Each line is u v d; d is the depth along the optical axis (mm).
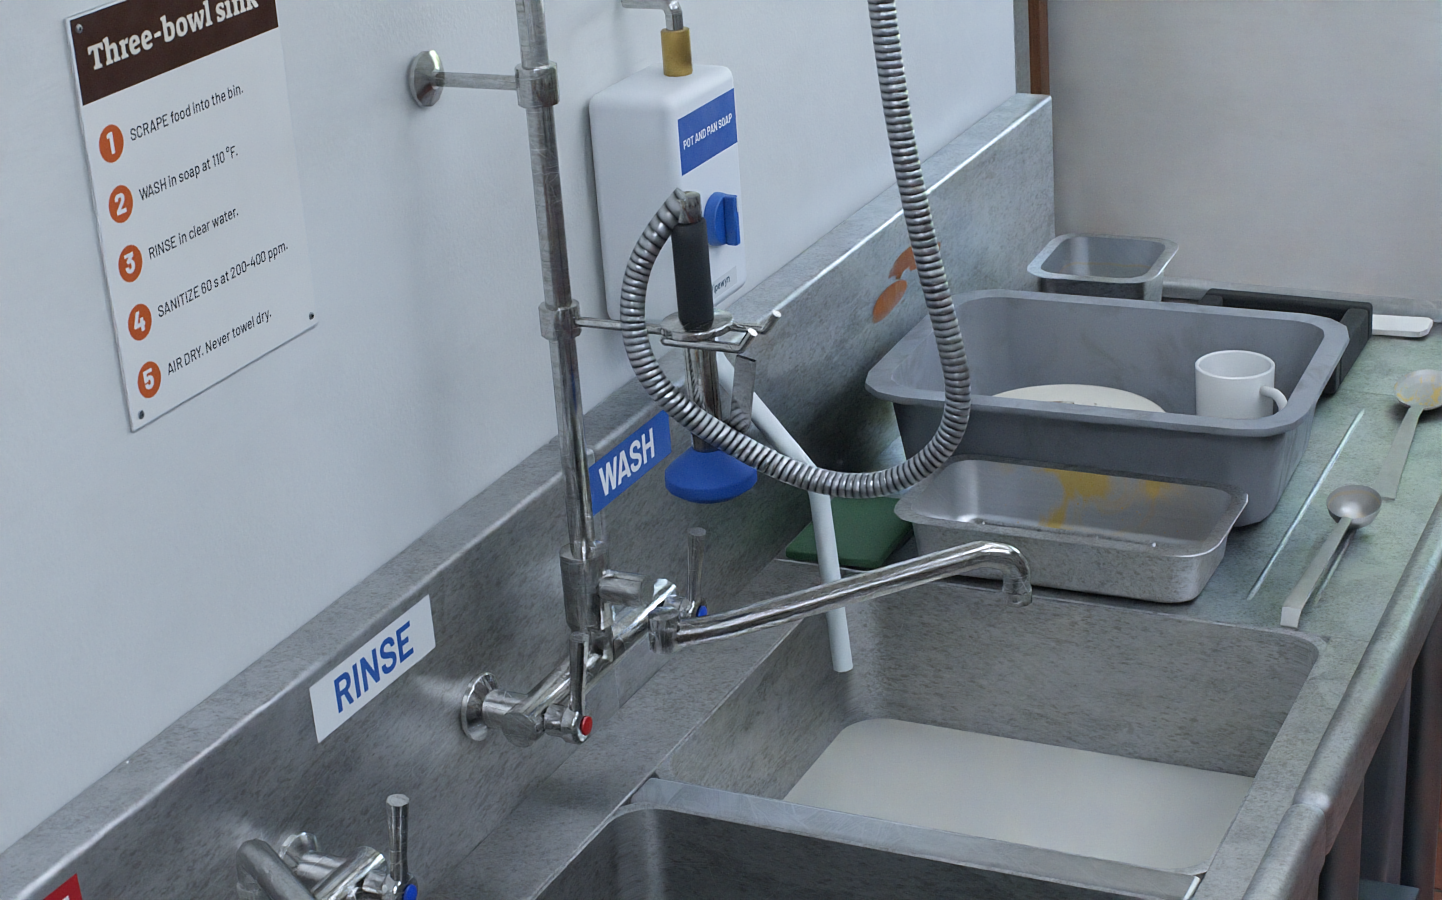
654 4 2111
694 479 1864
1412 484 2504
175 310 1619
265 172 1692
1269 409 2567
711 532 2300
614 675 2152
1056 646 2332
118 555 1599
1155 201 4248
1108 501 2423
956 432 1794
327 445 1807
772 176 2463
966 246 2840
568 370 1899
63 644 1557
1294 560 2357
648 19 2187
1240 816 1933
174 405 1630
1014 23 3063
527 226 2036
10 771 1522
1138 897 1842
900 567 1996
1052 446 2457
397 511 1904
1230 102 4121
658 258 2115
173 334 1620
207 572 1690
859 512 2504
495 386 2018
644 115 2066
